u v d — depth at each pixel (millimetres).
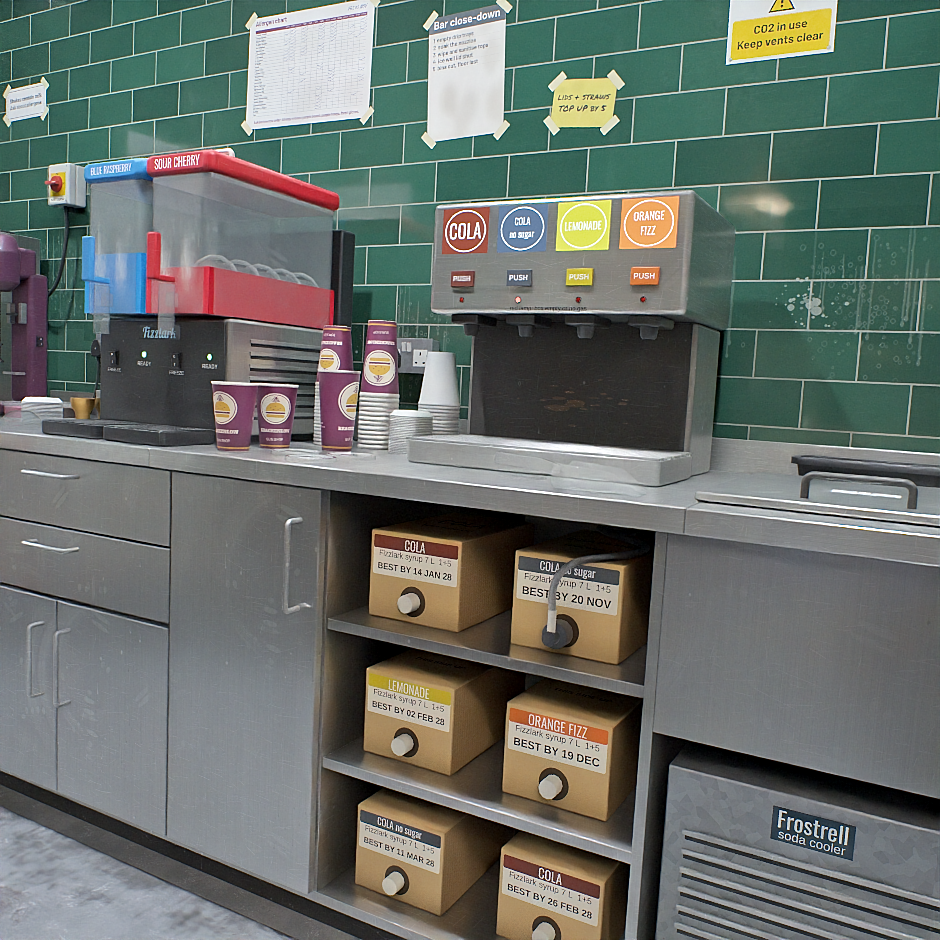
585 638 1395
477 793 1476
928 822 1163
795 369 1779
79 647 1859
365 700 1614
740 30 1787
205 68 2494
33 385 2603
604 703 1486
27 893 1724
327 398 1801
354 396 1818
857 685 1139
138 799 1799
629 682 1297
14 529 1943
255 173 1866
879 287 1695
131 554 1762
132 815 1811
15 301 2601
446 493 1380
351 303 2195
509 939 1499
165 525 1710
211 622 1666
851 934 1198
